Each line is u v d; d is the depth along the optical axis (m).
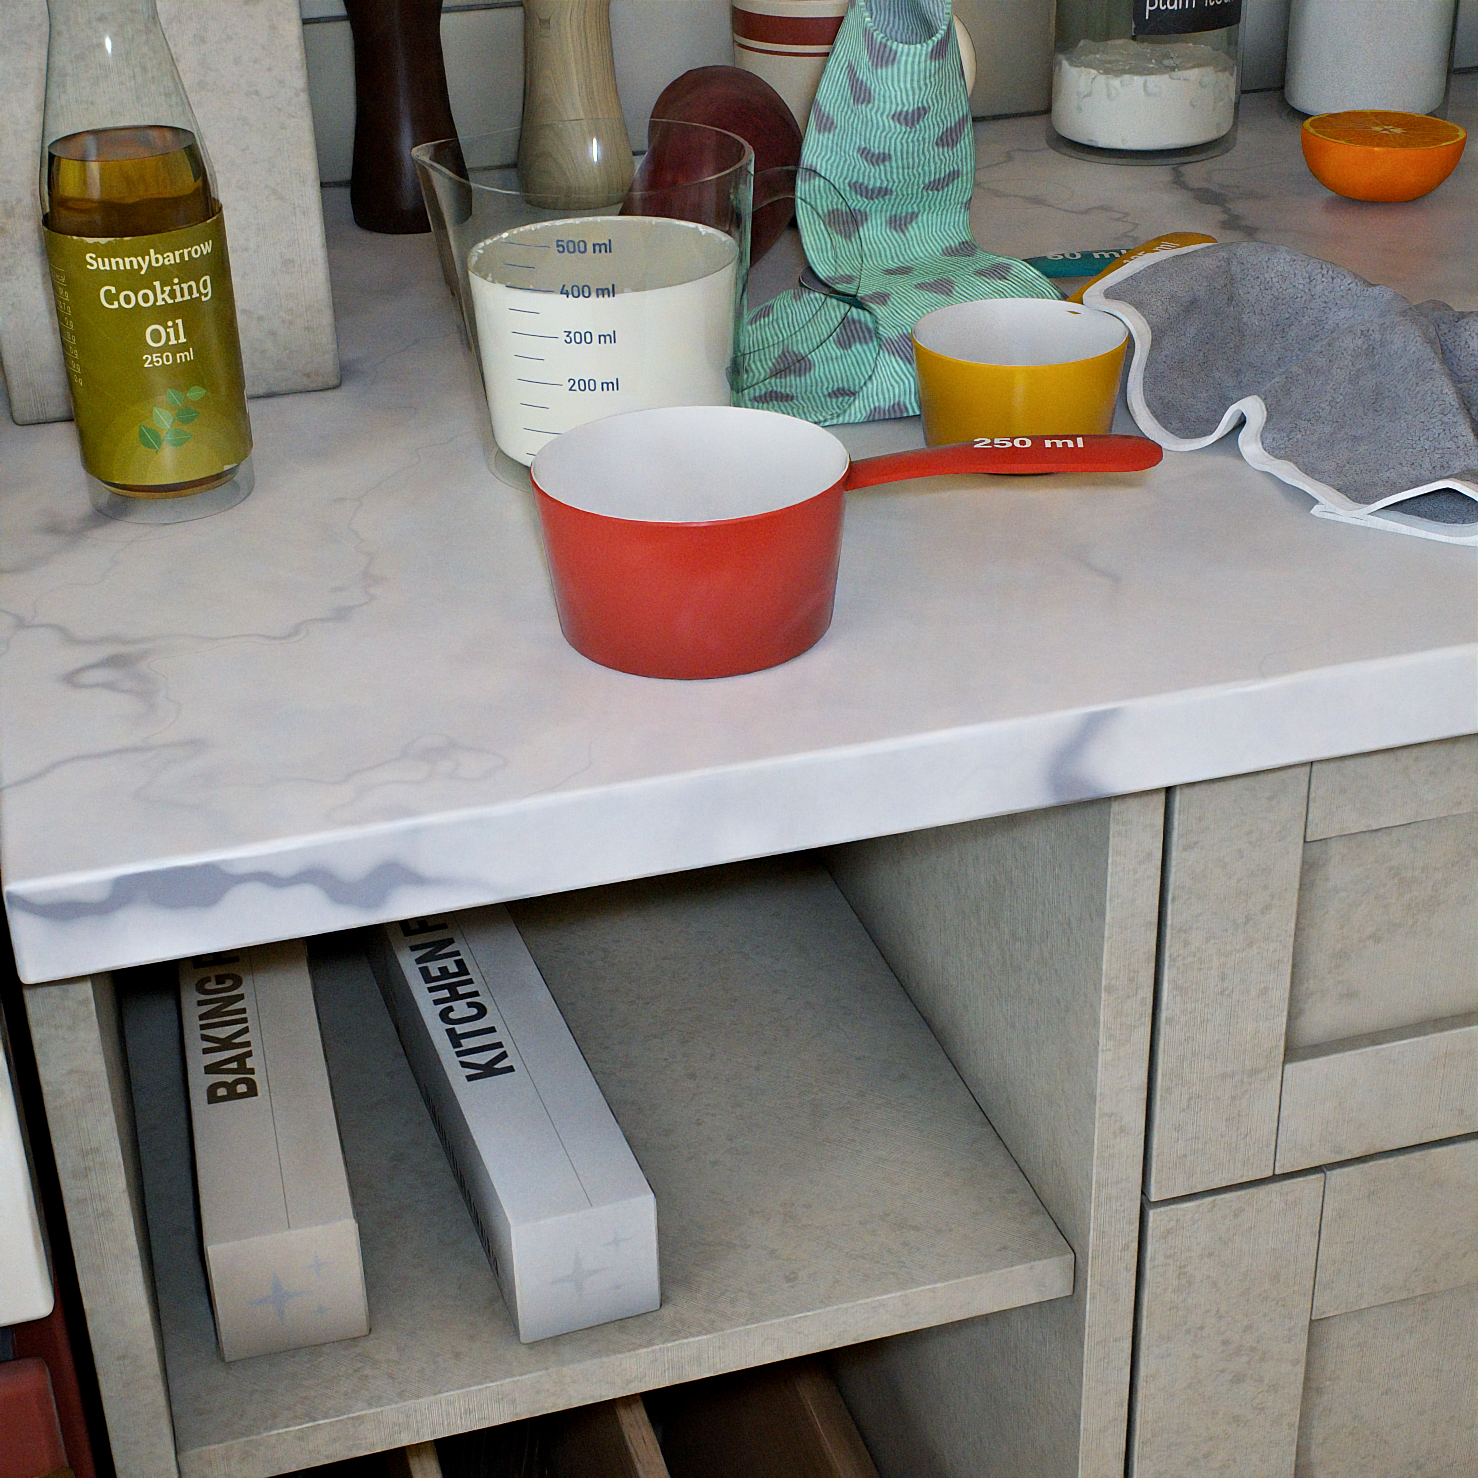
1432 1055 0.811
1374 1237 0.842
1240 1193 0.814
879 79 0.832
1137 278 0.861
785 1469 1.190
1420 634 0.706
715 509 0.751
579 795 0.636
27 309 0.871
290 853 0.618
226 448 0.803
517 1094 0.829
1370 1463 0.906
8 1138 0.635
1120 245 1.058
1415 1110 0.820
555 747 0.658
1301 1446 0.891
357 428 0.881
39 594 0.757
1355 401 0.826
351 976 0.984
